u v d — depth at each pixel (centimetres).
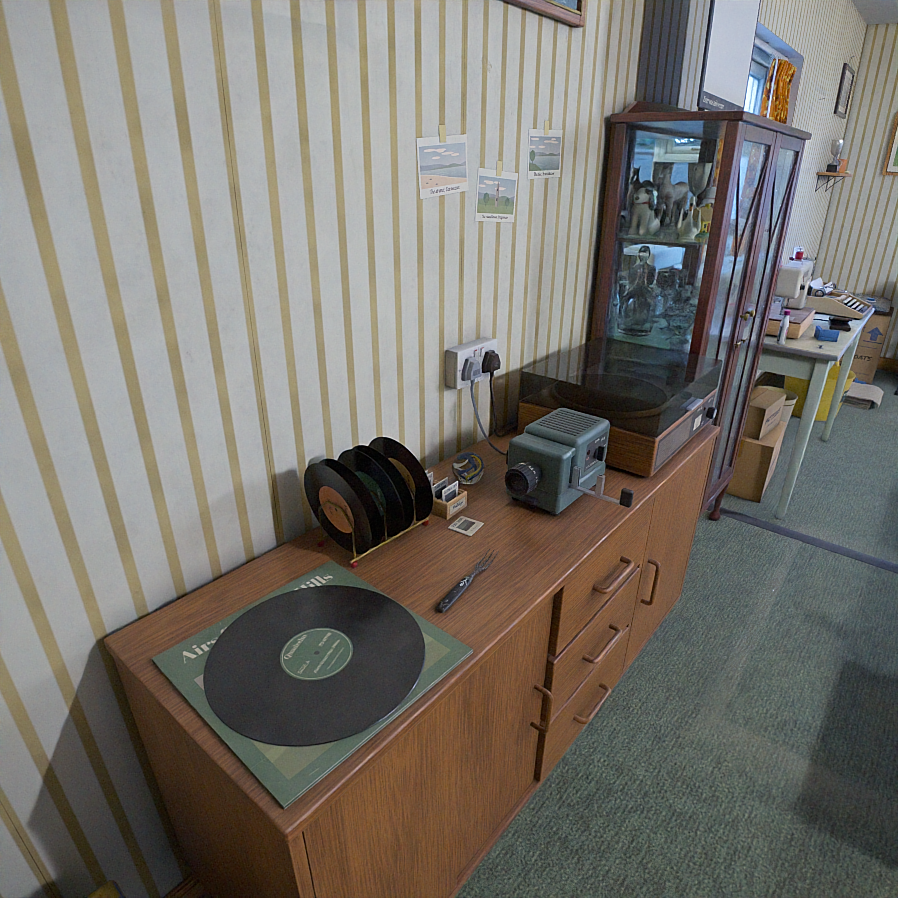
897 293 432.1
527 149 132.8
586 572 108.0
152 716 82.0
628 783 143.4
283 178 88.6
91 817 92.8
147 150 72.7
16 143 62.0
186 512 91.8
